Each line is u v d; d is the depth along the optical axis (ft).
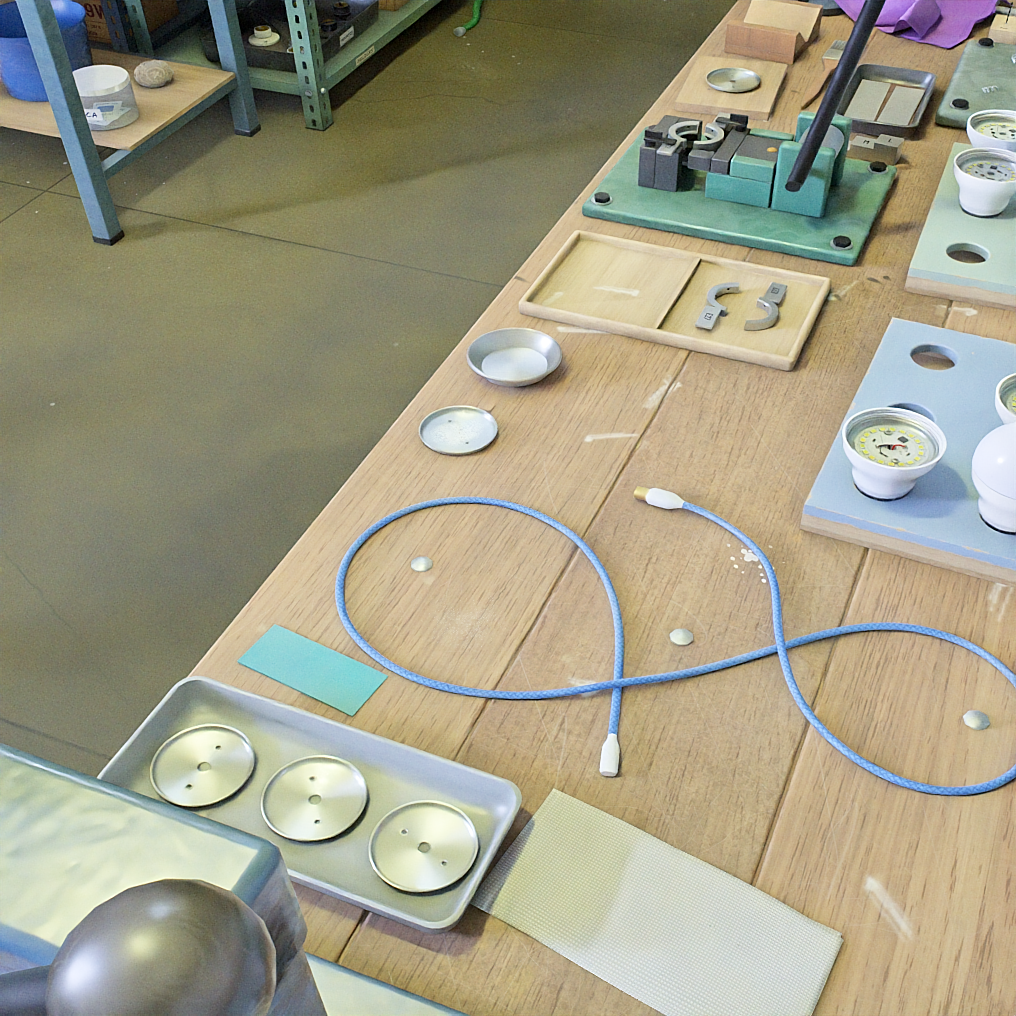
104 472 6.322
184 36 9.506
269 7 9.757
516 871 2.112
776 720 2.346
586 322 3.271
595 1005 1.947
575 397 3.072
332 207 8.245
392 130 9.046
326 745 2.291
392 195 8.353
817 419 2.999
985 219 3.516
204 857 1.165
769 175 3.573
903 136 4.018
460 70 9.783
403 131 9.033
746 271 3.447
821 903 2.070
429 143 8.892
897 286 3.416
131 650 5.453
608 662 2.453
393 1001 1.910
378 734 2.332
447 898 2.070
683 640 2.485
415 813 2.186
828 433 2.960
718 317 3.288
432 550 2.687
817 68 4.445
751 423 2.990
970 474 2.728
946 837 2.158
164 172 8.622
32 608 5.643
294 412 6.661
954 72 4.292
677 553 2.672
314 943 2.028
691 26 10.360
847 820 2.185
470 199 8.302
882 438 2.648
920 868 2.115
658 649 2.476
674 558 2.661
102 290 7.547
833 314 3.321
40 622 5.579
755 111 4.135
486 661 2.459
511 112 9.237
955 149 3.822
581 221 3.688
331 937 2.035
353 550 2.674
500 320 3.318
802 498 2.795
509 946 2.020
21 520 6.067
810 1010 1.931
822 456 2.899
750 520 2.744
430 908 2.057
